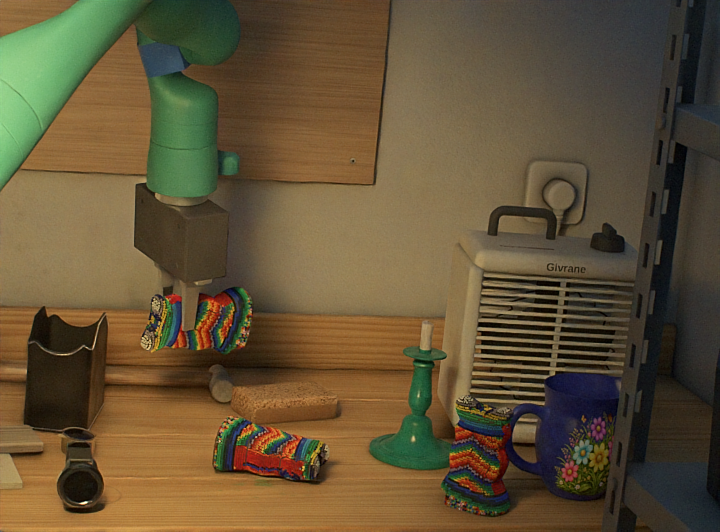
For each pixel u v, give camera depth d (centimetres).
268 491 201.6
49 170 233.6
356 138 242.4
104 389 230.3
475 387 233.2
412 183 247.4
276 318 244.1
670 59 179.8
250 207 242.7
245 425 206.7
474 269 217.3
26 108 154.3
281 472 204.6
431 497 204.6
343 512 197.7
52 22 157.7
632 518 192.5
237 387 226.5
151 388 232.6
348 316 247.2
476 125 247.6
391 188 246.9
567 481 206.1
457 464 201.4
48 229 236.8
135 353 240.6
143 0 164.7
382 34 239.8
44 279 238.3
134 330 239.8
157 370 232.4
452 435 226.1
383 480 208.4
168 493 198.1
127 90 233.4
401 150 245.9
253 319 243.4
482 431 199.6
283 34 236.6
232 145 238.5
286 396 224.9
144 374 231.3
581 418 204.2
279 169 240.9
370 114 242.1
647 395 189.4
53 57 156.5
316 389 228.8
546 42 247.2
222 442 203.5
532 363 226.6
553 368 221.4
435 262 251.0
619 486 188.1
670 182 184.2
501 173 250.2
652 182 182.7
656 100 253.2
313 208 244.9
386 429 225.9
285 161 240.8
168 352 241.6
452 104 246.1
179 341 209.3
